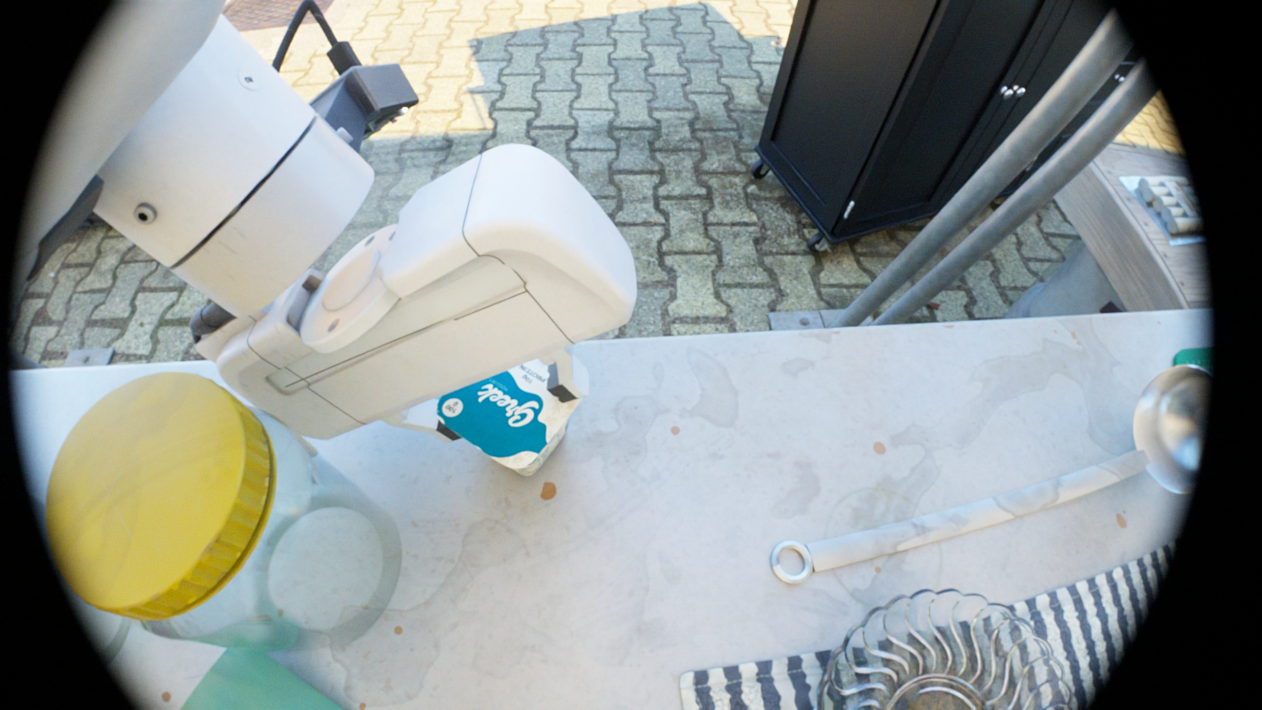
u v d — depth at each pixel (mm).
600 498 295
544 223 166
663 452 310
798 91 1323
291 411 249
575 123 1781
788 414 324
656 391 332
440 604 263
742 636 257
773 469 305
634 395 330
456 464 305
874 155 1139
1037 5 906
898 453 310
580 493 296
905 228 1533
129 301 1360
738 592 269
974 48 955
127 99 76
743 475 303
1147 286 675
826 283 1411
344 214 168
